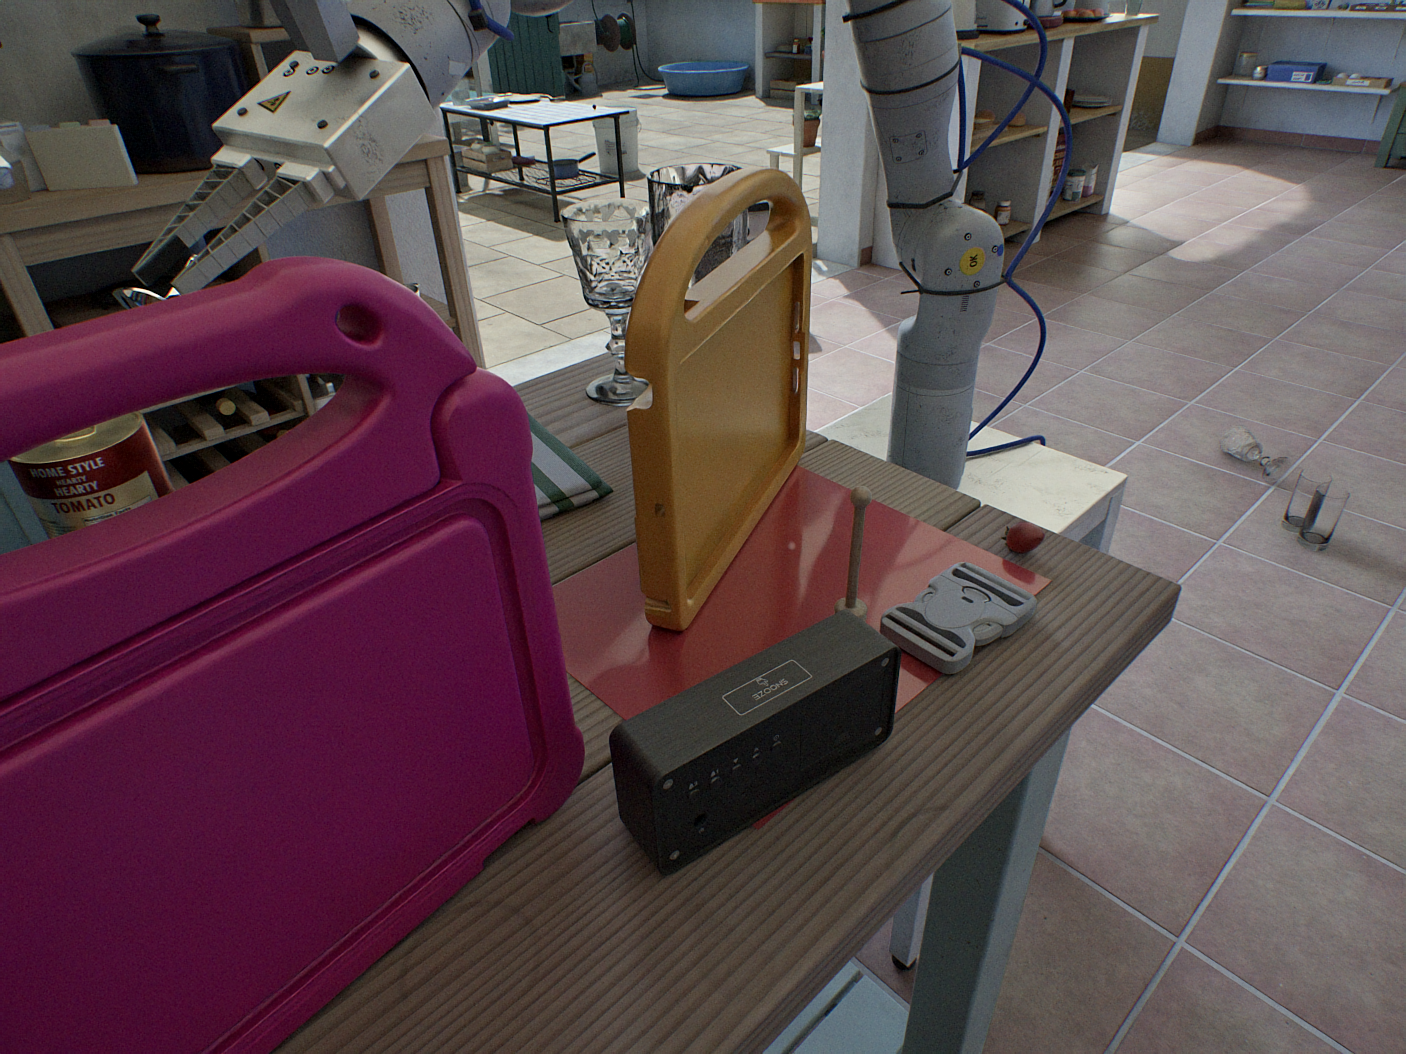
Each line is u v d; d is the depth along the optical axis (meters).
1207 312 3.381
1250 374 2.900
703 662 0.541
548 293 3.797
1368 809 1.462
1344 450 2.463
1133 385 2.857
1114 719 1.646
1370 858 1.385
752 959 0.383
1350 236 4.151
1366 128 5.603
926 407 0.996
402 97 0.525
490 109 4.945
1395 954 1.255
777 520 0.672
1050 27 3.648
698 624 0.572
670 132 7.028
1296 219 4.418
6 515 1.696
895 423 1.038
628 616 0.581
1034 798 0.653
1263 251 3.997
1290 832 1.429
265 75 1.859
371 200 2.326
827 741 0.450
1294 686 1.704
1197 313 3.375
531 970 0.382
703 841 0.424
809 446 0.773
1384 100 5.486
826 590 0.598
